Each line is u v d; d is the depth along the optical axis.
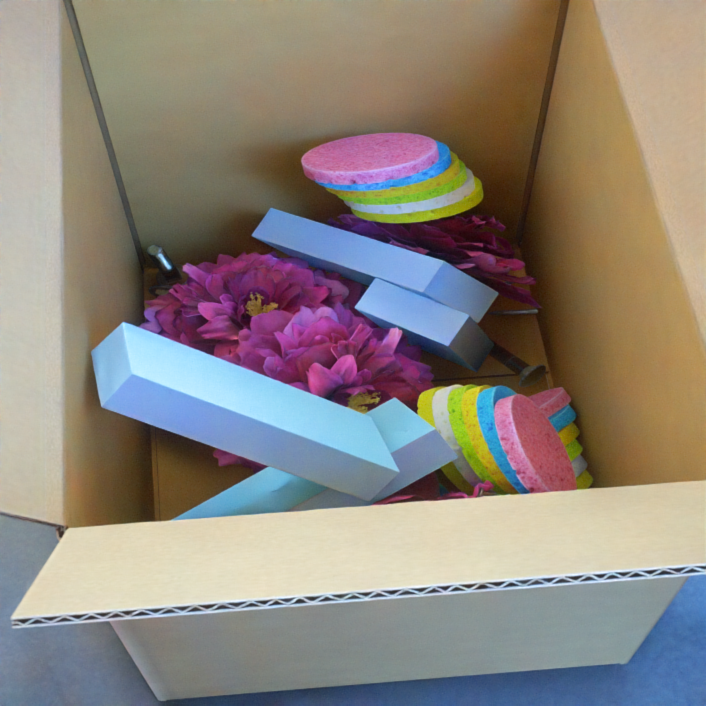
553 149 0.904
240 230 1.017
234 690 0.860
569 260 0.895
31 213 0.661
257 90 0.868
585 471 0.891
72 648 0.894
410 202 0.880
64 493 0.591
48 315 0.635
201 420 0.686
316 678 0.849
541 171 0.951
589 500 0.567
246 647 0.768
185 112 0.883
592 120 0.790
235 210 0.992
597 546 0.492
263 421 0.695
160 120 0.888
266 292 0.921
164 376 0.680
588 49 0.780
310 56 0.843
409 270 0.858
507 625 0.771
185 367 0.704
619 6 0.740
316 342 0.859
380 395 0.856
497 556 0.487
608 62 0.740
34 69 0.716
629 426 0.787
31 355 0.615
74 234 0.711
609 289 0.796
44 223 0.664
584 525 0.524
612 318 0.797
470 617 0.750
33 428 0.595
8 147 0.671
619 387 0.800
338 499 0.766
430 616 0.741
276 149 0.928
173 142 0.911
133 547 0.538
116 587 0.480
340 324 0.883
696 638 0.895
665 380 0.701
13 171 0.666
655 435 0.733
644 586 0.722
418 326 0.861
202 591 0.467
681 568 0.462
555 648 0.829
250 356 0.853
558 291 0.941
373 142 0.884
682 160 0.673
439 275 0.848
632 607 0.758
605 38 0.742
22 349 0.613
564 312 0.929
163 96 0.866
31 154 0.681
